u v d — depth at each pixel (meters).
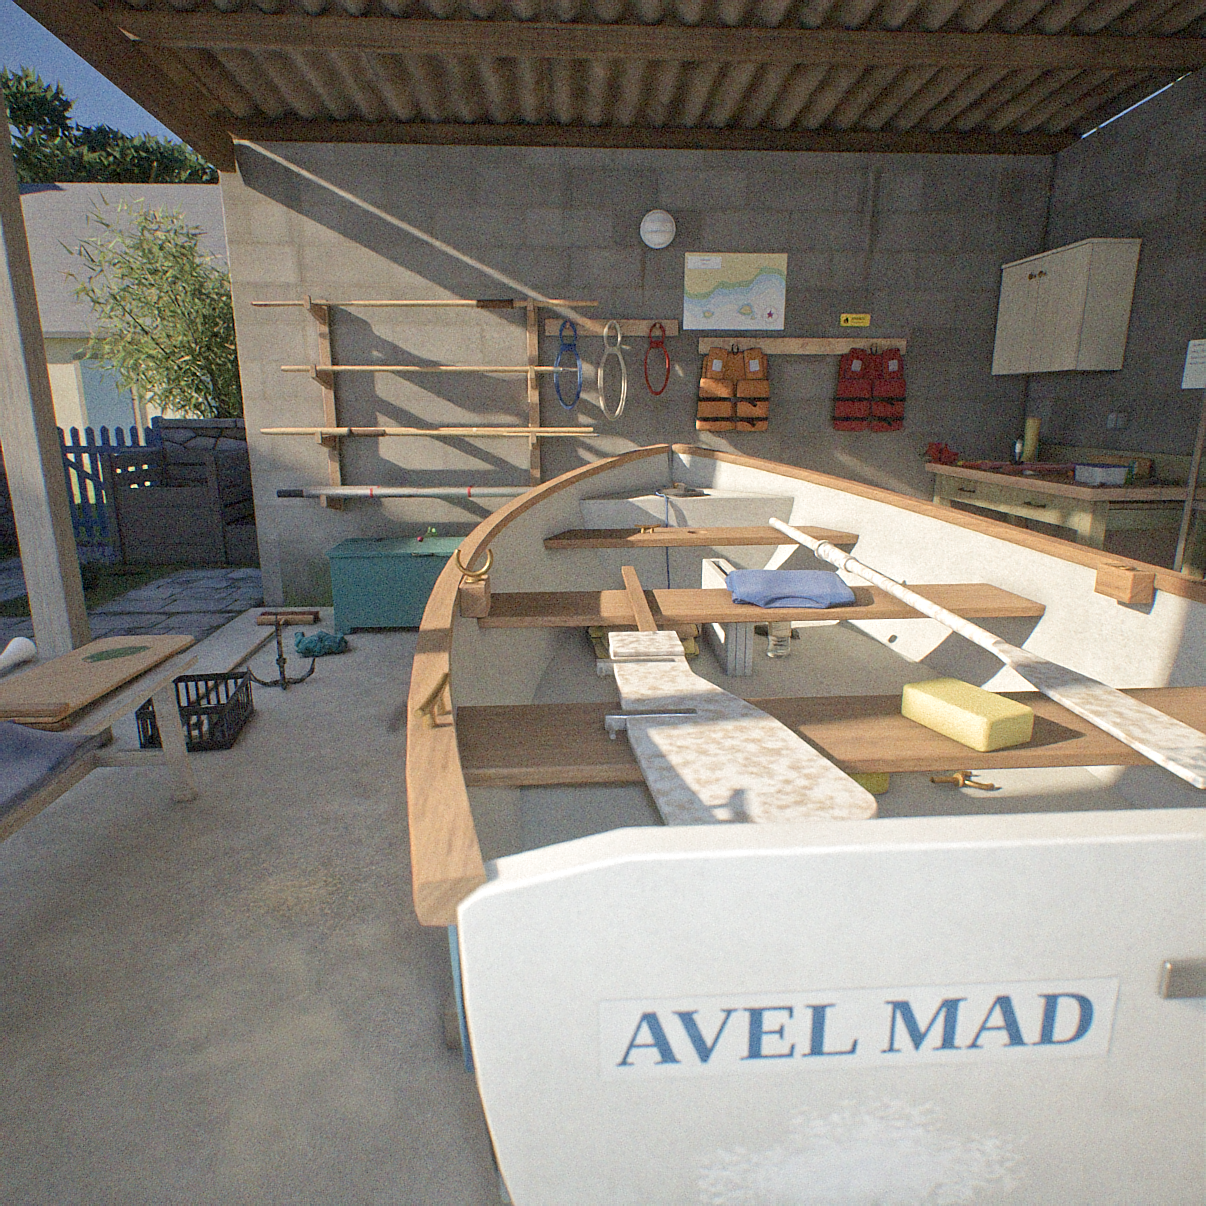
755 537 2.666
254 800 2.592
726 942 0.537
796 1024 0.555
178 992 1.750
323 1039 1.620
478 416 4.835
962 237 4.754
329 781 2.722
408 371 4.628
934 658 2.209
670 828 0.551
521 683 2.000
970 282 4.818
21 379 2.633
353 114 4.509
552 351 4.771
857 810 0.918
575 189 4.571
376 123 4.499
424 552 4.346
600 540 2.638
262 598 5.269
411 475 4.894
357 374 4.738
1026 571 1.973
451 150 4.487
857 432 4.990
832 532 2.735
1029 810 1.434
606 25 3.461
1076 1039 0.572
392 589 4.406
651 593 2.033
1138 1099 0.589
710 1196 0.587
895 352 4.799
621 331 4.748
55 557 2.774
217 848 2.314
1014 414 5.021
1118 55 3.607
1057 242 4.675
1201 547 3.603
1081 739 1.155
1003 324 4.770
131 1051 1.592
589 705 1.297
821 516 2.853
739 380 4.788
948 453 4.832
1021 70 4.005
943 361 4.918
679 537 2.656
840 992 0.551
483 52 3.476
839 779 0.993
